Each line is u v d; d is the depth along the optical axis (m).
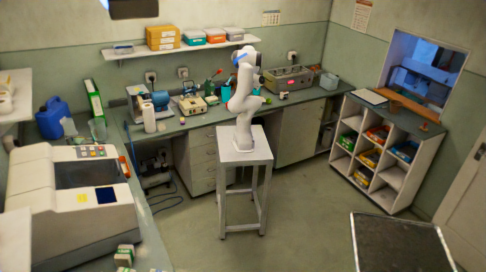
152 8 0.601
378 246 1.645
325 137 3.751
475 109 2.411
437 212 2.738
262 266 2.535
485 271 2.456
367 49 3.152
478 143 2.313
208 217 2.931
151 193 3.146
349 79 3.457
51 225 1.290
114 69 2.613
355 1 3.140
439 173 2.791
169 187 3.233
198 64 2.983
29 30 2.188
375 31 3.021
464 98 2.461
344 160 3.626
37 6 2.143
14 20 2.120
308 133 3.415
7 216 1.068
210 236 2.752
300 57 3.584
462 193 2.498
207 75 3.094
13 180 1.366
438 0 2.458
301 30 3.393
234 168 3.107
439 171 2.786
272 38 3.257
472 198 2.447
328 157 3.820
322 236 2.820
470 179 2.418
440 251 1.640
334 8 3.401
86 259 1.478
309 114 3.261
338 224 2.947
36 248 1.310
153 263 1.519
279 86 3.107
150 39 2.469
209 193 3.195
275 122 3.219
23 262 0.931
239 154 2.318
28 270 0.913
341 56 3.479
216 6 2.779
